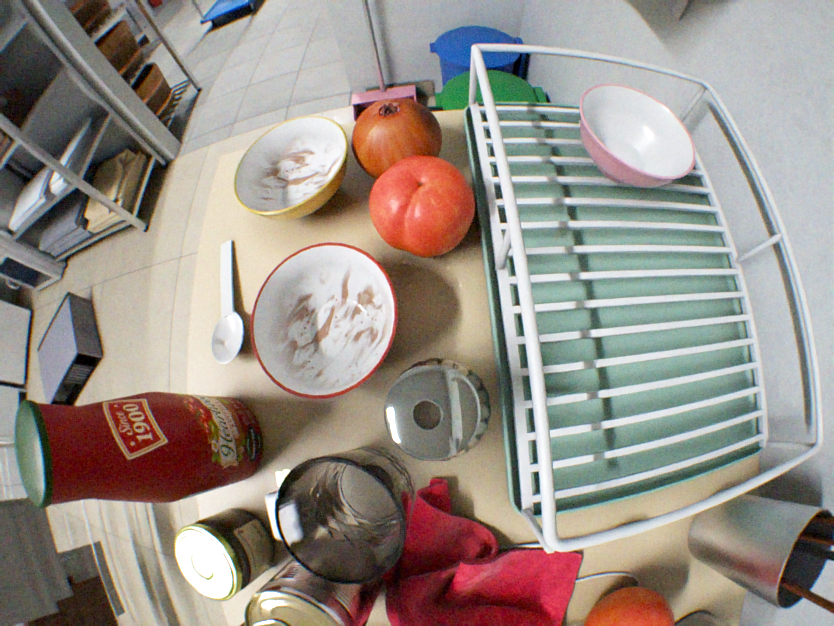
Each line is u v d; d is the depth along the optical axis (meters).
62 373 0.810
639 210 0.309
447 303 0.293
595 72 0.531
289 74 1.267
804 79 0.135
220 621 0.803
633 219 0.307
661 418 0.270
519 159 0.288
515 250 0.193
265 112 1.213
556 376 0.277
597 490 0.259
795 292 0.228
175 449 0.158
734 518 0.203
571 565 0.244
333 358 0.272
